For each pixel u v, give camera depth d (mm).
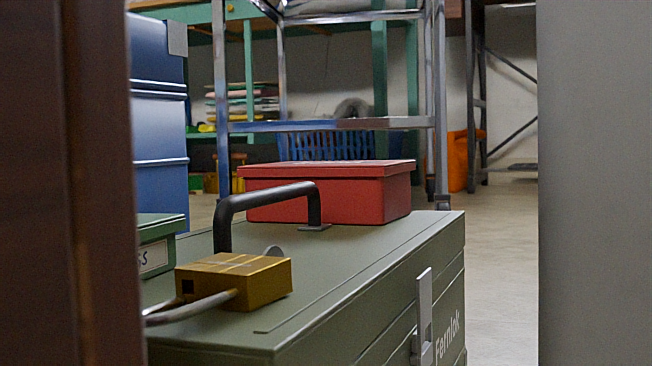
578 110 373
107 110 136
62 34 126
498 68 2656
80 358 131
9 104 112
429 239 447
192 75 3185
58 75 123
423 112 2785
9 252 112
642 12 353
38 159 118
